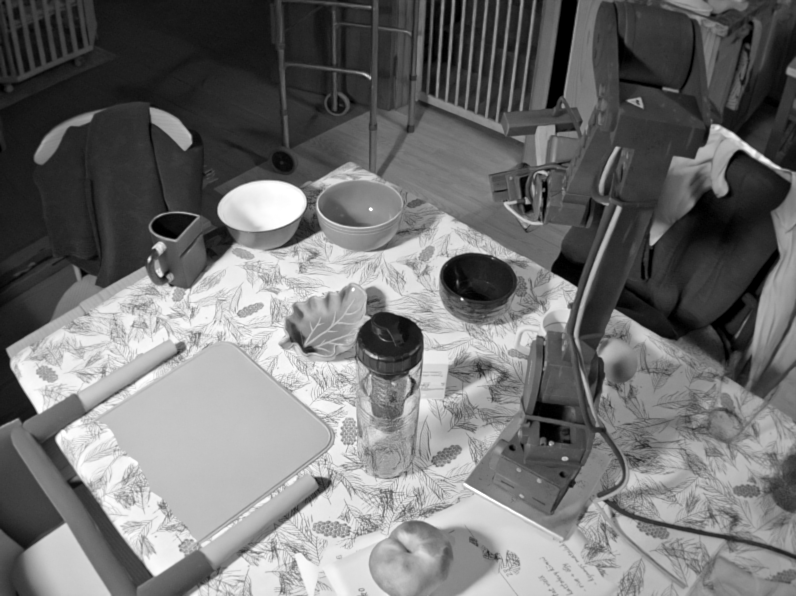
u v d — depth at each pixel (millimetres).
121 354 963
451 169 2811
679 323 1433
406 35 2984
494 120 3012
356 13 2931
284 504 763
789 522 756
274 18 2314
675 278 1426
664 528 764
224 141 2955
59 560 833
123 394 905
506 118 971
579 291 586
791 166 2578
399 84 3145
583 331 655
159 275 1103
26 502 851
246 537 727
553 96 2583
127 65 3699
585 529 769
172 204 1464
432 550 668
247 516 748
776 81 3523
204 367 950
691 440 871
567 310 949
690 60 473
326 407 909
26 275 2129
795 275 1197
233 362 961
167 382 925
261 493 797
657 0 2056
